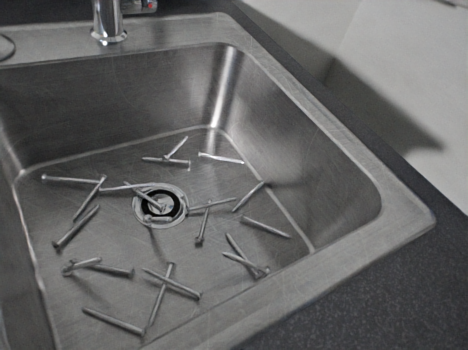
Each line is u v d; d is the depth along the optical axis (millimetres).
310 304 308
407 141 1038
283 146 556
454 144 927
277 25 930
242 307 292
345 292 323
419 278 350
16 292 319
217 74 618
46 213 500
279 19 918
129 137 614
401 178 447
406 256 365
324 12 989
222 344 268
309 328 294
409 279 347
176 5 640
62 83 484
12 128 487
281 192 589
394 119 1054
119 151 604
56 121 518
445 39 874
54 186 532
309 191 531
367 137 490
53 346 389
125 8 490
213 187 594
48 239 475
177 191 571
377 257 352
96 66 494
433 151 981
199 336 270
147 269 452
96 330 414
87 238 487
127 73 527
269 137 580
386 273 346
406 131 1032
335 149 470
